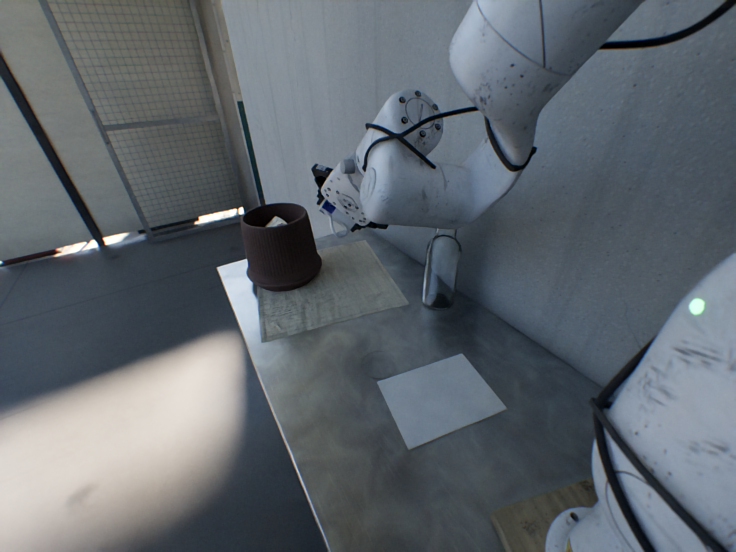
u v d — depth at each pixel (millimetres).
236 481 1216
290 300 751
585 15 162
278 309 724
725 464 112
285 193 1831
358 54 821
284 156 1628
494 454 442
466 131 607
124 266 2615
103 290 2330
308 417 498
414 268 854
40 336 1932
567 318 548
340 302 739
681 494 128
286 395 533
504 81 197
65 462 1291
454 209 337
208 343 1843
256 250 721
